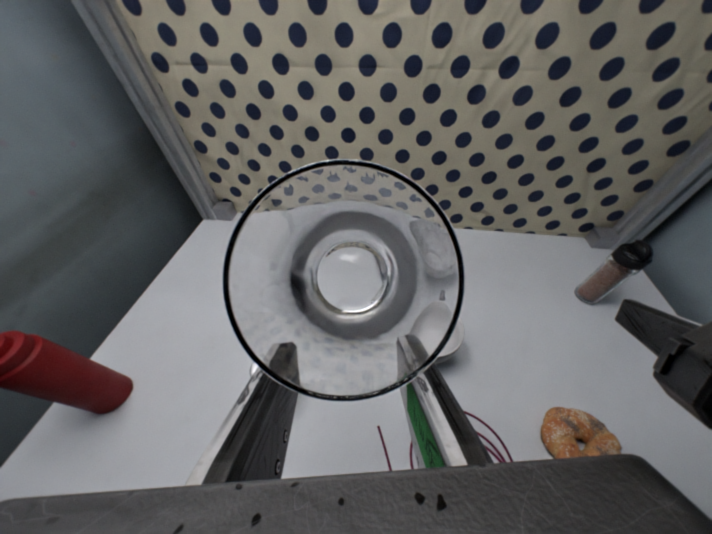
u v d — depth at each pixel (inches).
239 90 18.30
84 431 14.35
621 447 12.89
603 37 14.02
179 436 14.13
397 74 16.43
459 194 22.32
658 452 13.38
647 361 16.45
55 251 18.13
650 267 22.05
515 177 20.55
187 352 17.26
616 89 15.62
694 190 18.05
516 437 13.89
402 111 18.00
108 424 14.55
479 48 15.00
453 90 16.70
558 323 18.28
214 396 15.44
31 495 12.61
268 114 19.29
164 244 27.04
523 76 15.71
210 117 20.00
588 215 22.28
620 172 19.24
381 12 14.38
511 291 20.14
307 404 15.09
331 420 14.53
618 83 15.40
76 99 18.54
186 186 23.49
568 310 18.96
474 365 16.44
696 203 19.16
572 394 15.25
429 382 2.78
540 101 16.56
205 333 18.15
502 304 19.38
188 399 15.35
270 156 21.86
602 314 18.71
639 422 14.27
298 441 13.91
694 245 19.06
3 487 12.82
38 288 17.40
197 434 14.18
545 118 17.23
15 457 13.61
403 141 19.53
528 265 21.87
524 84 16.00
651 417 14.42
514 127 17.87
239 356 17.03
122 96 21.62
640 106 16.10
